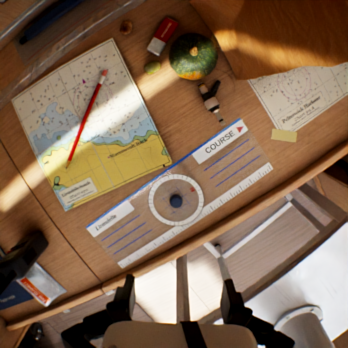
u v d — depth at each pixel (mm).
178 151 471
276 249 1443
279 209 1255
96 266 519
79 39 426
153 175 479
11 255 407
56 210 493
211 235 483
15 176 478
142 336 157
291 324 498
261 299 510
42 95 440
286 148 470
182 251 489
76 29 421
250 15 233
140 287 1488
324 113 457
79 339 163
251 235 1276
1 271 382
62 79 434
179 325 172
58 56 431
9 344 522
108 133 456
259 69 302
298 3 144
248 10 238
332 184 1129
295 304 517
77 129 453
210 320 537
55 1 402
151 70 431
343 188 1018
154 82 445
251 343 154
